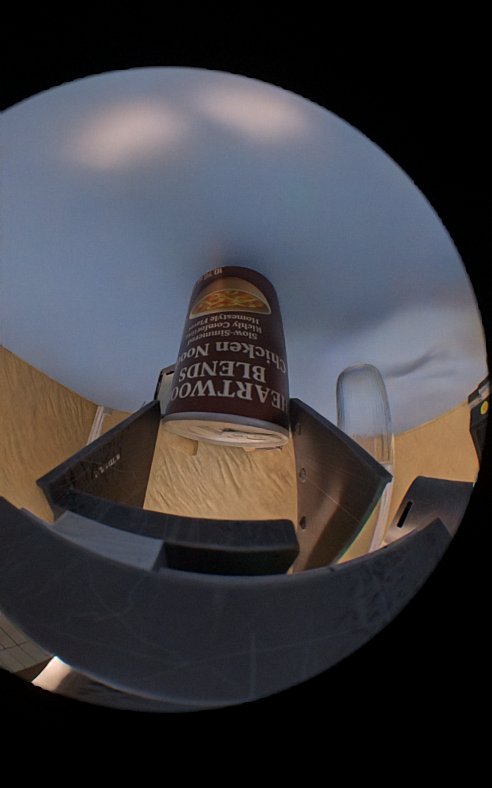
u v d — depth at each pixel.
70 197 0.075
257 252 0.098
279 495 0.452
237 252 0.103
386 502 0.258
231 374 0.081
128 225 0.098
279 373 0.084
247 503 0.478
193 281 0.138
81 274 0.147
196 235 0.099
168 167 0.057
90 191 0.072
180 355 0.112
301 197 0.051
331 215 0.050
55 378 0.508
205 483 0.540
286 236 0.079
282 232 0.078
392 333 0.093
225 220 0.084
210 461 0.563
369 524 0.276
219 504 0.499
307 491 0.055
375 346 0.120
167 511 0.534
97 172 0.059
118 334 0.235
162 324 0.199
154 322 0.199
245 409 0.074
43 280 0.155
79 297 0.178
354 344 0.134
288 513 0.419
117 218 0.093
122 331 0.227
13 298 0.185
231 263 0.113
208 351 0.092
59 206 0.080
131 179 0.065
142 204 0.082
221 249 0.105
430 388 0.100
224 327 0.093
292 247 0.084
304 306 0.124
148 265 0.131
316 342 0.156
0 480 0.346
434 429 0.139
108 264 0.134
